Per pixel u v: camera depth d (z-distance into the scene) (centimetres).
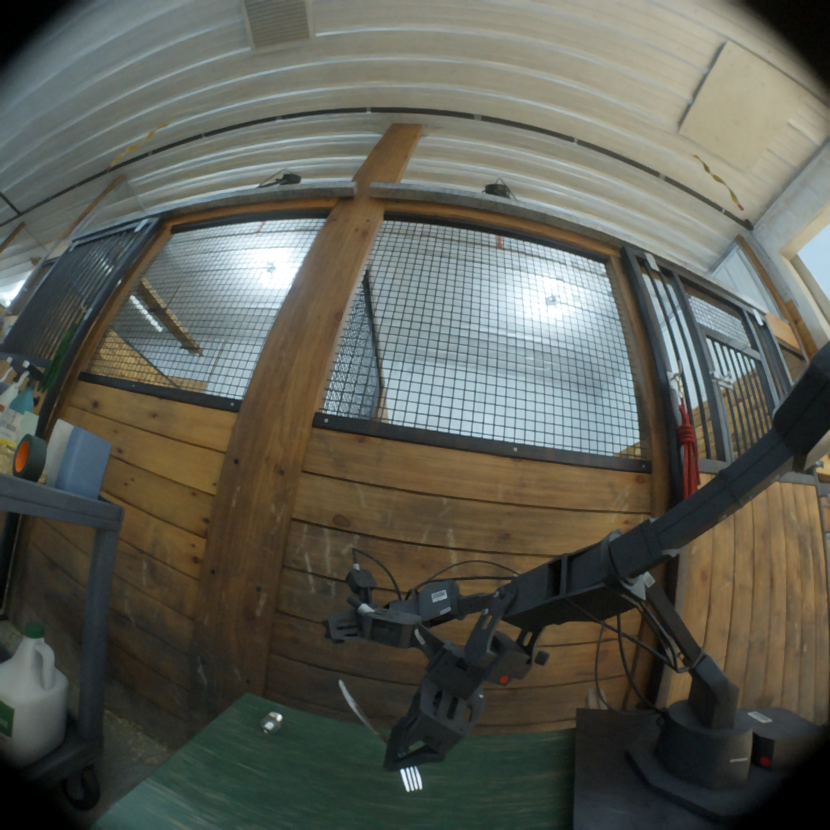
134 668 57.5
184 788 14.5
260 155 209.6
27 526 68.9
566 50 99.6
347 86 150.4
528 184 214.0
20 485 25.4
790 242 114.2
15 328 107.4
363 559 77.6
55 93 95.7
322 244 117.3
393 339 475.6
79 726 25.9
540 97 138.4
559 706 59.0
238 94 148.1
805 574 56.3
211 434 89.4
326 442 89.1
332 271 110.9
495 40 106.7
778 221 120.4
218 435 89.3
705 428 83.1
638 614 68.3
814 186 81.8
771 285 137.3
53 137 130.5
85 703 28.6
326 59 128.4
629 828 11.0
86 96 109.3
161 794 12.5
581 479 85.2
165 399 93.8
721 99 82.2
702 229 181.3
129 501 79.7
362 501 83.2
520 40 102.3
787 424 8.4
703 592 61.3
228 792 16.4
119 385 95.4
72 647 55.5
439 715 16.6
